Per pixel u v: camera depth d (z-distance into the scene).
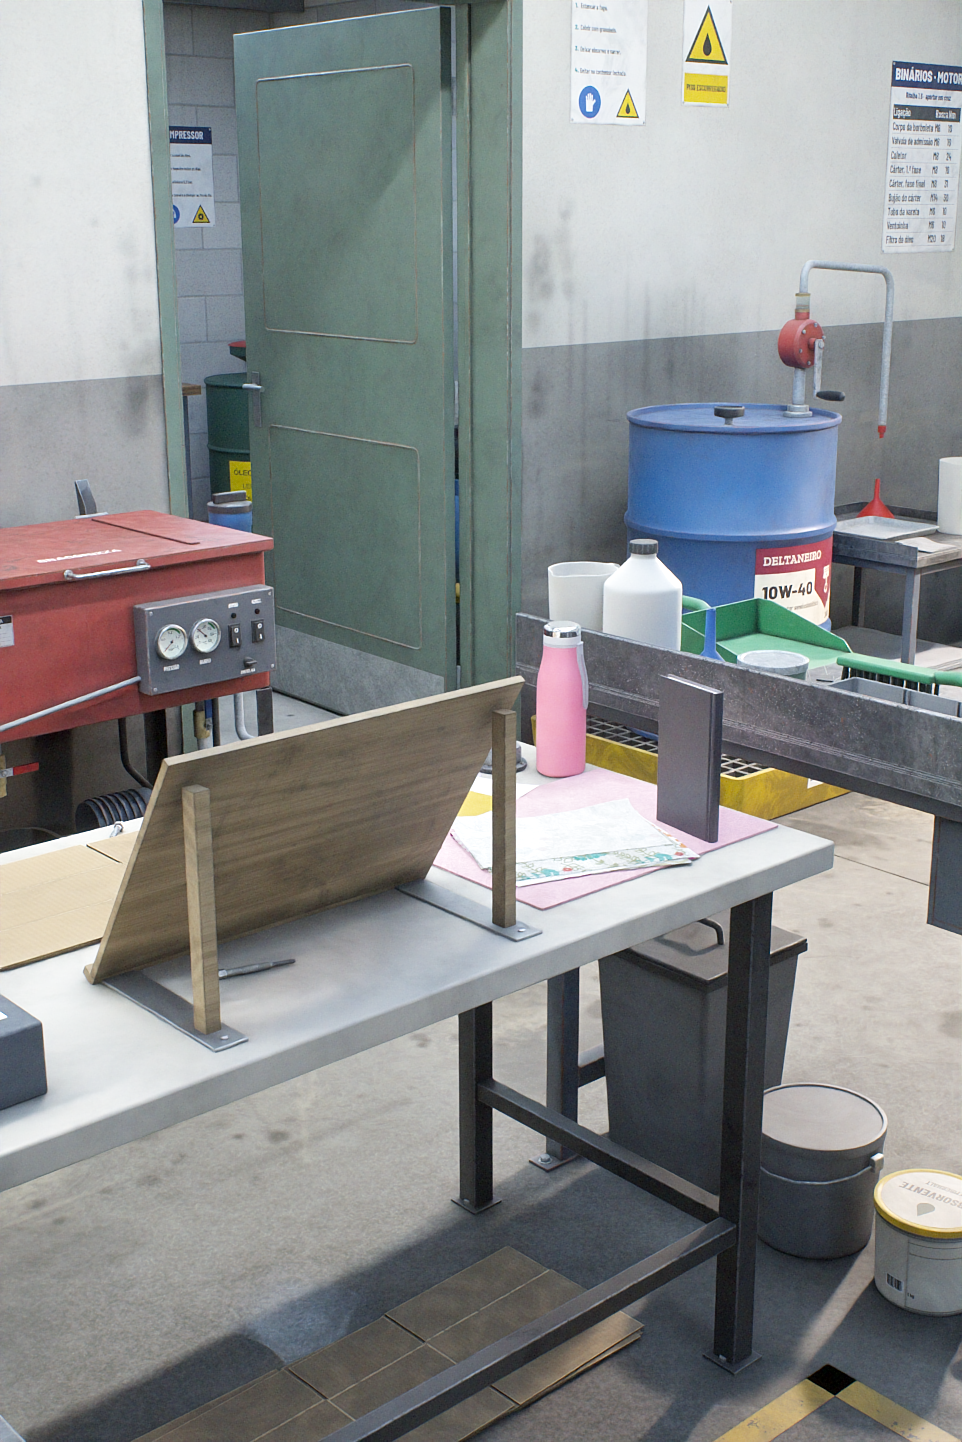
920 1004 3.604
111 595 3.479
